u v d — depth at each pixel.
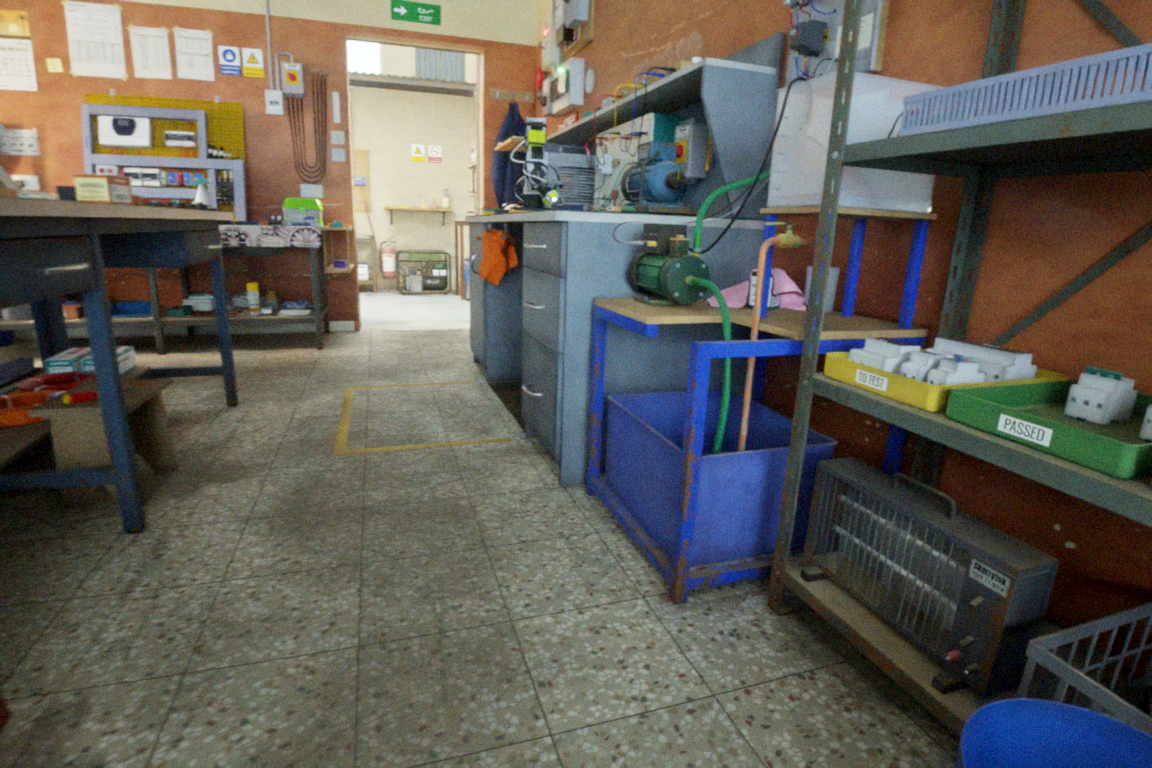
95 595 1.221
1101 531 0.991
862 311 1.491
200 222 2.128
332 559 1.401
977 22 1.151
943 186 1.251
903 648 0.991
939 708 0.874
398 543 1.485
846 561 1.198
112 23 3.461
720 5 2.012
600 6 3.052
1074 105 0.668
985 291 1.175
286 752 0.877
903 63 1.326
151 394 1.668
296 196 4.028
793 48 1.522
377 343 3.953
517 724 0.950
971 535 0.894
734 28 1.943
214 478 1.812
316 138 3.946
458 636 1.153
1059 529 1.058
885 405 0.953
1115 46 0.927
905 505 0.993
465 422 2.422
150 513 1.578
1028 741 0.640
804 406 1.137
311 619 1.184
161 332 3.399
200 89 3.694
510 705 0.988
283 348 3.705
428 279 6.798
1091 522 1.006
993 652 0.840
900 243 1.368
